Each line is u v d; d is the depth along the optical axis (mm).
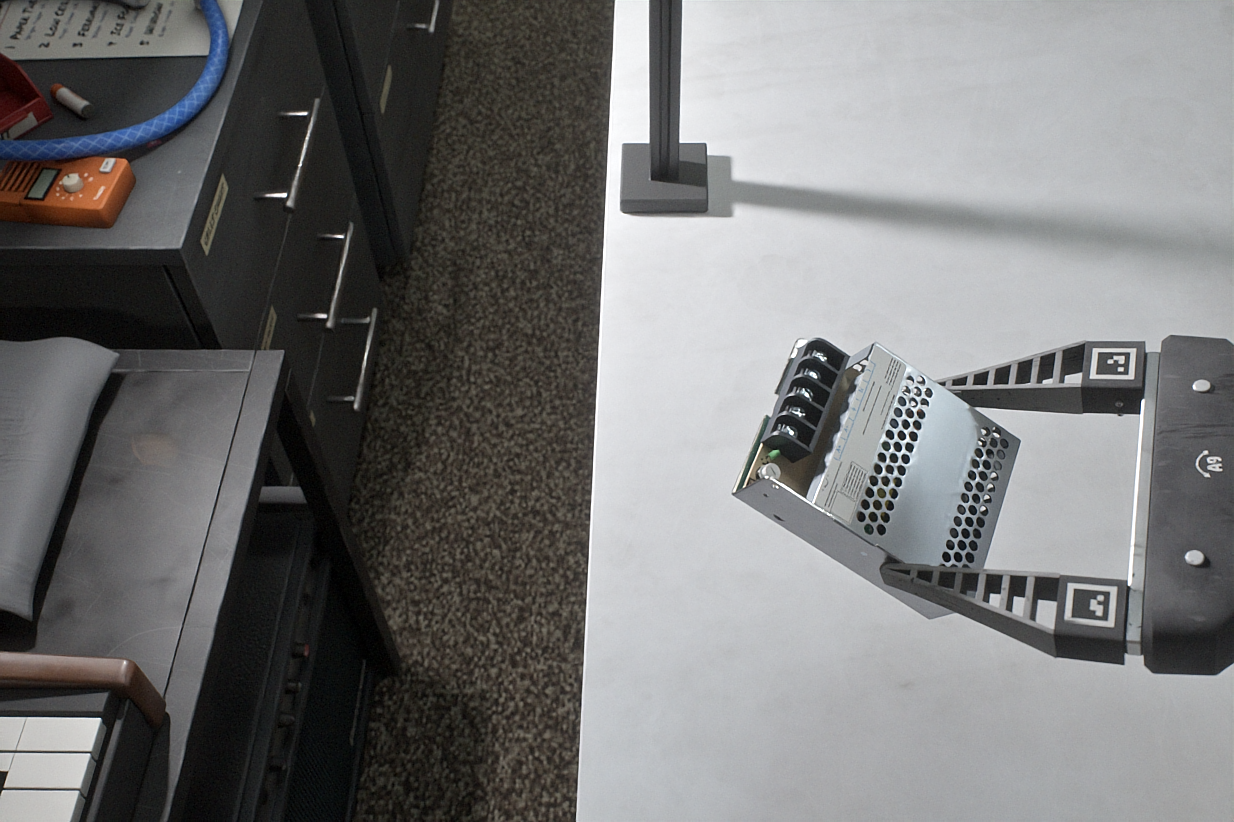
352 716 1418
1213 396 450
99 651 885
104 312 1106
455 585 1600
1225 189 823
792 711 609
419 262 1959
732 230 815
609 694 617
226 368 1043
